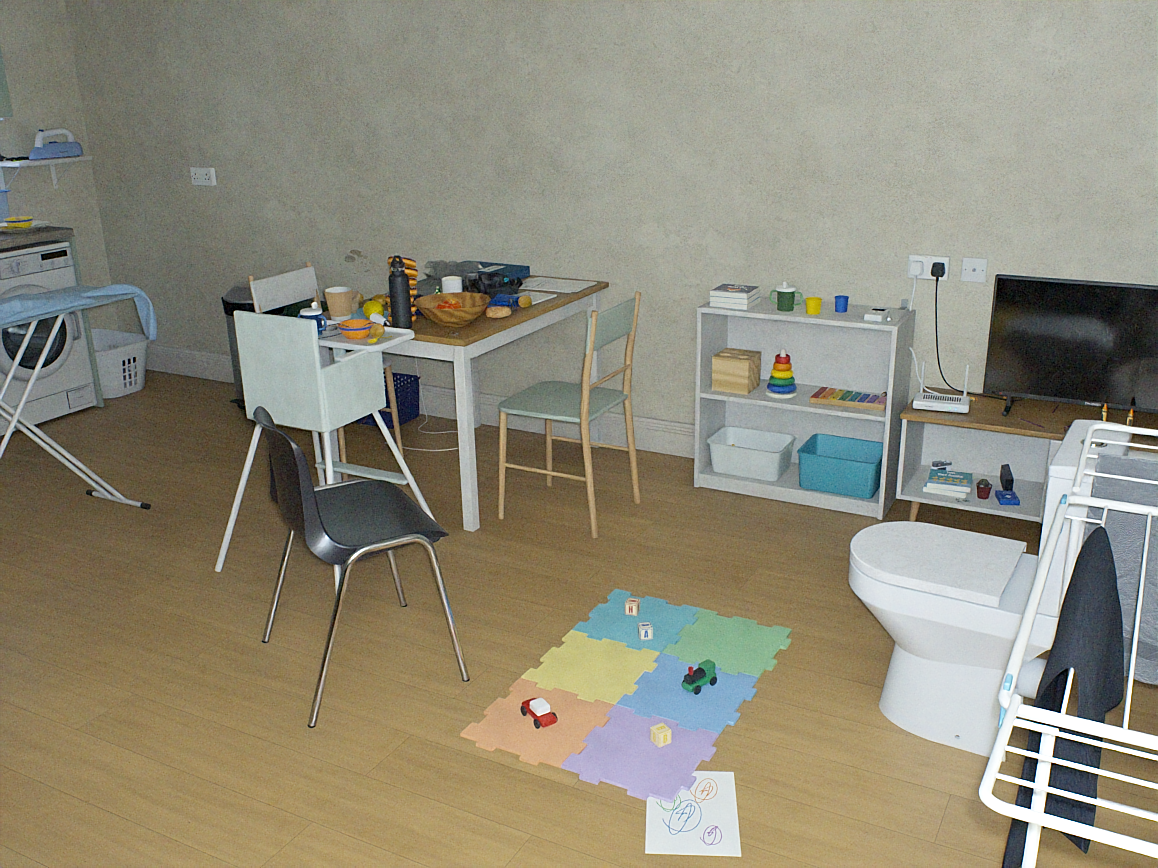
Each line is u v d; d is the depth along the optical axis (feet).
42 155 17.954
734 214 14.185
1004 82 12.231
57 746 9.244
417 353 12.866
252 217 18.134
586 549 12.727
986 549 9.066
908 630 8.819
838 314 13.196
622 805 8.399
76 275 17.514
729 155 13.977
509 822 8.236
